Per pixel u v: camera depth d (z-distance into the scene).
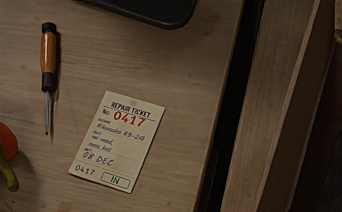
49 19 0.639
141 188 0.545
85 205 0.540
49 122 0.581
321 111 0.578
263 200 0.343
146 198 0.541
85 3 0.645
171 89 0.592
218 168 1.195
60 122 0.580
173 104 0.584
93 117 0.581
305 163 0.556
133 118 0.577
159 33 0.624
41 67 0.598
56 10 0.644
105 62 0.610
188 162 0.555
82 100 0.591
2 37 0.630
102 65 0.609
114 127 0.574
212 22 0.628
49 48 0.604
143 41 0.620
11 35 0.631
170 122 0.575
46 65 0.595
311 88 0.427
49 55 0.600
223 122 1.037
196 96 0.587
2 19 0.641
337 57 0.504
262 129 0.579
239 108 1.090
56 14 0.641
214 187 1.277
